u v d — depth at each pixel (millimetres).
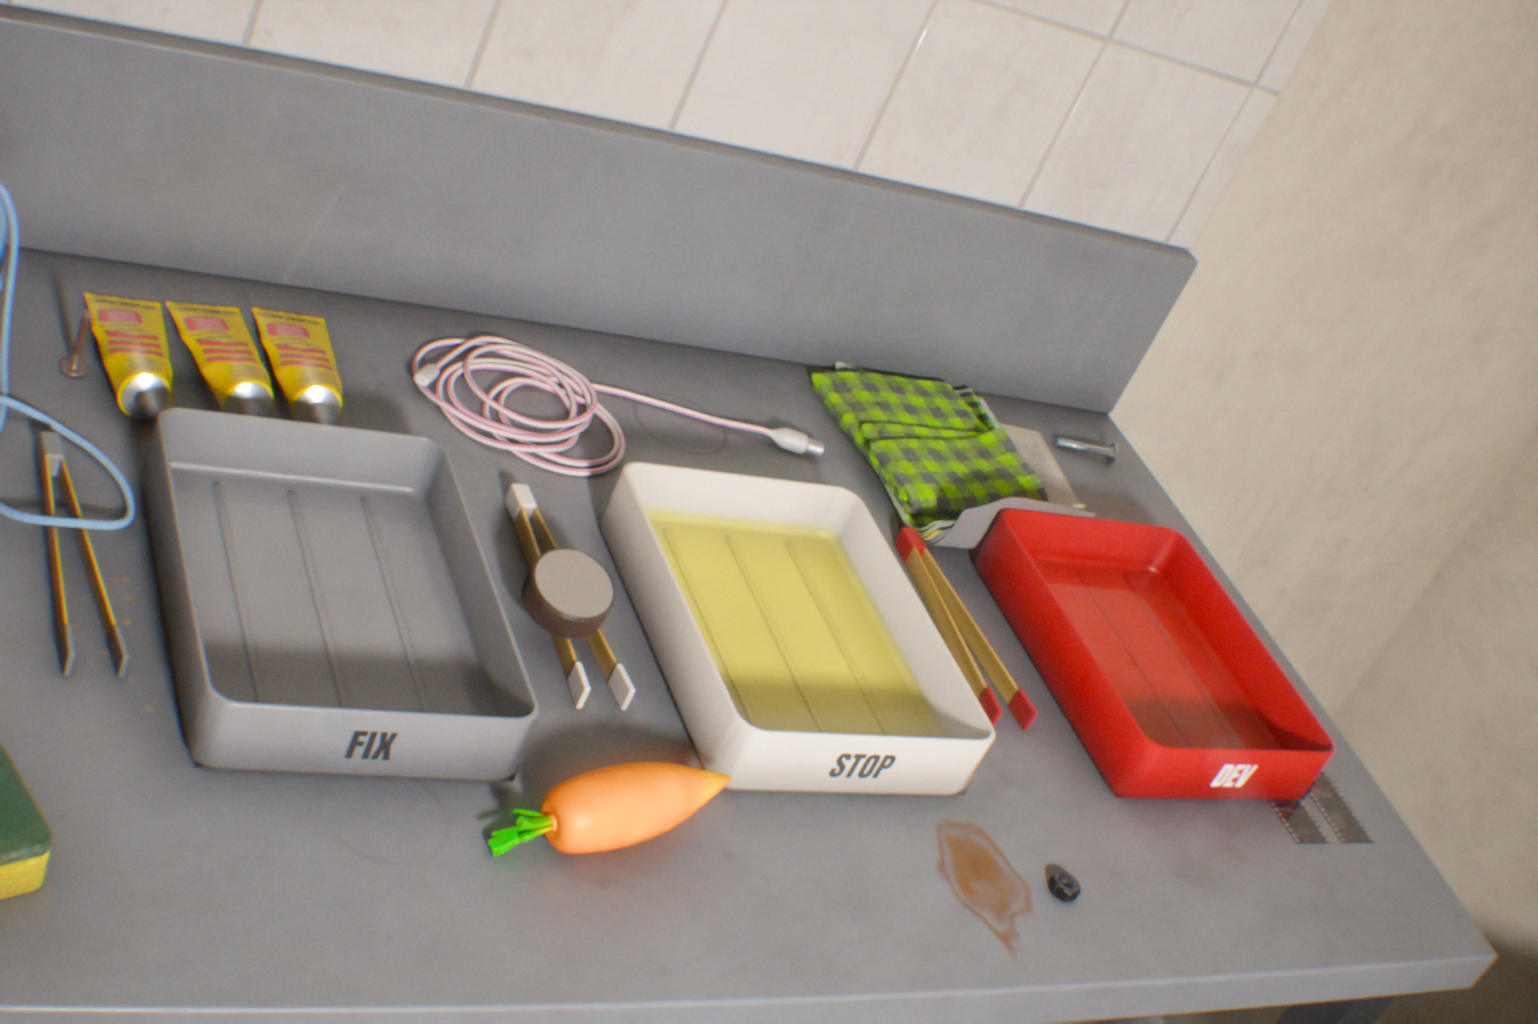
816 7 1313
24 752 881
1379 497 1912
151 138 1183
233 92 1184
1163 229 1562
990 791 1170
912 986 1008
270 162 1226
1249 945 1152
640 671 1125
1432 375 1816
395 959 881
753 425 1382
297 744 930
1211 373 1704
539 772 1022
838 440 1433
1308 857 1252
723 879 1015
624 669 1094
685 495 1237
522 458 1245
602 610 1096
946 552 1370
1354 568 1976
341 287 1309
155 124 1178
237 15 1168
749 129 1361
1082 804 1198
